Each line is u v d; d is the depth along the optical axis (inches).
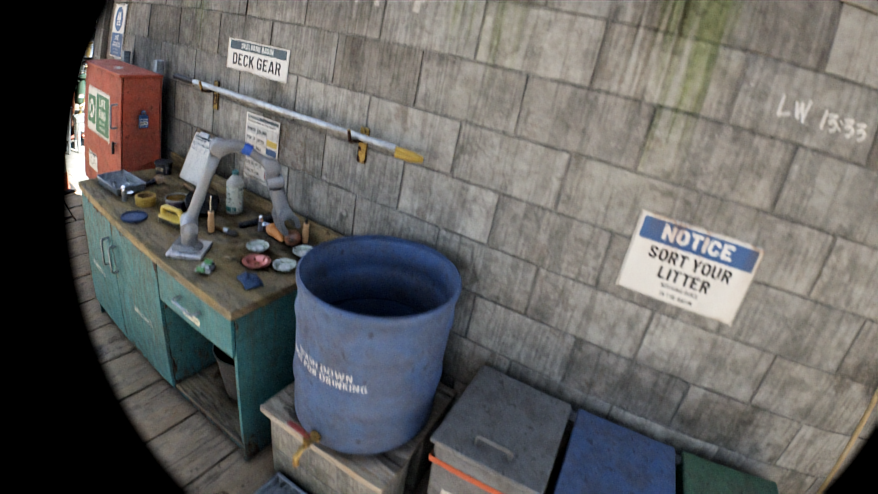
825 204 43.36
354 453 48.45
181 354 63.01
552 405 56.22
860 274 42.91
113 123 75.82
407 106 61.76
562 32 51.11
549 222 56.55
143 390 62.45
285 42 68.78
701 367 52.27
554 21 51.22
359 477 46.61
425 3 57.39
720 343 50.78
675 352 53.27
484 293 62.75
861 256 42.58
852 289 43.52
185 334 63.10
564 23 50.80
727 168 46.89
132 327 65.26
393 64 61.24
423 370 49.19
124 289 63.14
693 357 52.46
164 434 56.08
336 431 47.19
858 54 39.12
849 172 41.76
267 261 60.23
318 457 51.11
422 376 49.52
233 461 57.45
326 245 56.13
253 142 76.21
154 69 81.70
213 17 75.38
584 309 57.04
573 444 49.97
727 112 45.77
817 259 44.62
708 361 51.78
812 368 46.72
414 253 62.98
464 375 67.38
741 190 46.72
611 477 45.85
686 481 46.81
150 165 83.99
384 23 60.51
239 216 73.06
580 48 50.67
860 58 39.11
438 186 62.25
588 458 48.16
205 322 52.00
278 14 68.33
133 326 64.87
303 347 46.32
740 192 46.80
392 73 61.59
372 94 63.87
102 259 61.85
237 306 49.45
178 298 53.15
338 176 69.46
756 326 48.67
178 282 53.04
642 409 56.53
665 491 44.88
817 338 45.96
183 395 65.29
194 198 55.43
